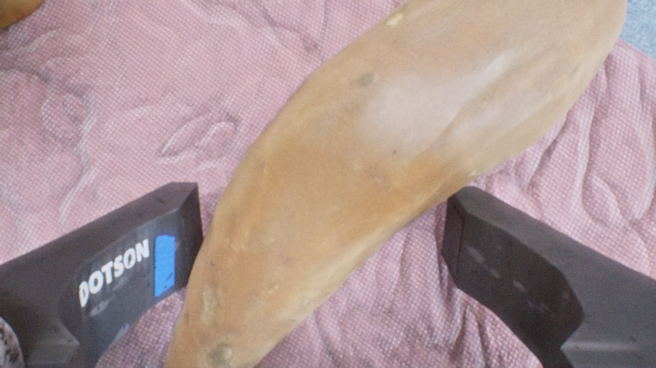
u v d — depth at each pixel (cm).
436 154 11.3
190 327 12.9
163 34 17.0
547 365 10.4
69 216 16.8
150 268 12.1
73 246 10.5
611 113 16.1
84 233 11.0
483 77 11.0
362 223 11.8
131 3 17.1
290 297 12.3
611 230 15.9
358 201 11.5
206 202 16.6
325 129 11.4
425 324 16.0
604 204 16.0
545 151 16.1
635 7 16.3
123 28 17.1
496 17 11.3
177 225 12.6
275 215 11.8
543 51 11.2
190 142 16.7
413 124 11.1
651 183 15.9
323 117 11.4
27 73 17.1
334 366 16.1
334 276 12.6
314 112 11.6
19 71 17.2
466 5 11.6
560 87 11.8
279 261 11.9
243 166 12.9
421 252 16.2
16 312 8.2
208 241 13.1
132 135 16.9
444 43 11.4
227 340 12.5
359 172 11.3
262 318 12.4
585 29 11.8
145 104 16.9
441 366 15.9
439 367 15.9
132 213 12.1
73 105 17.0
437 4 11.8
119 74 17.0
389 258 16.2
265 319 12.5
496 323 15.9
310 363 16.1
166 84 16.9
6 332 6.7
